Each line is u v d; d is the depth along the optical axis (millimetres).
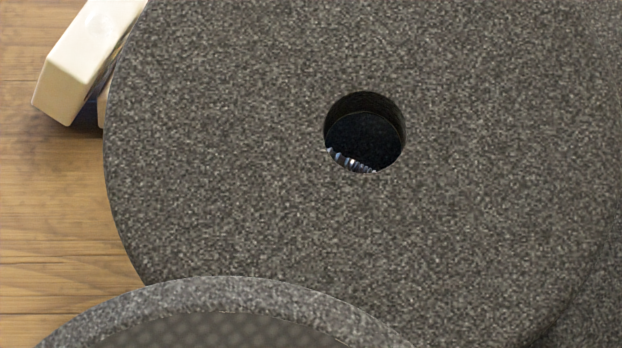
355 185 308
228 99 314
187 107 314
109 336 277
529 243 304
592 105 311
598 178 307
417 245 305
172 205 309
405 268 304
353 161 337
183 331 277
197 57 316
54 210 400
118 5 401
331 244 305
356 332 279
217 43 317
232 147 311
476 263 303
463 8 318
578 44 315
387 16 318
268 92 314
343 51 316
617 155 309
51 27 460
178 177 310
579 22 316
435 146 310
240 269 305
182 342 276
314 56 316
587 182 307
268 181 309
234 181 309
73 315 372
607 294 334
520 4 317
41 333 366
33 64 446
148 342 276
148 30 318
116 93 315
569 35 315
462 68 314
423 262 304
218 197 309
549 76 313
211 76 315
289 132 312
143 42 318
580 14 317
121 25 399
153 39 318
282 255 305
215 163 310
